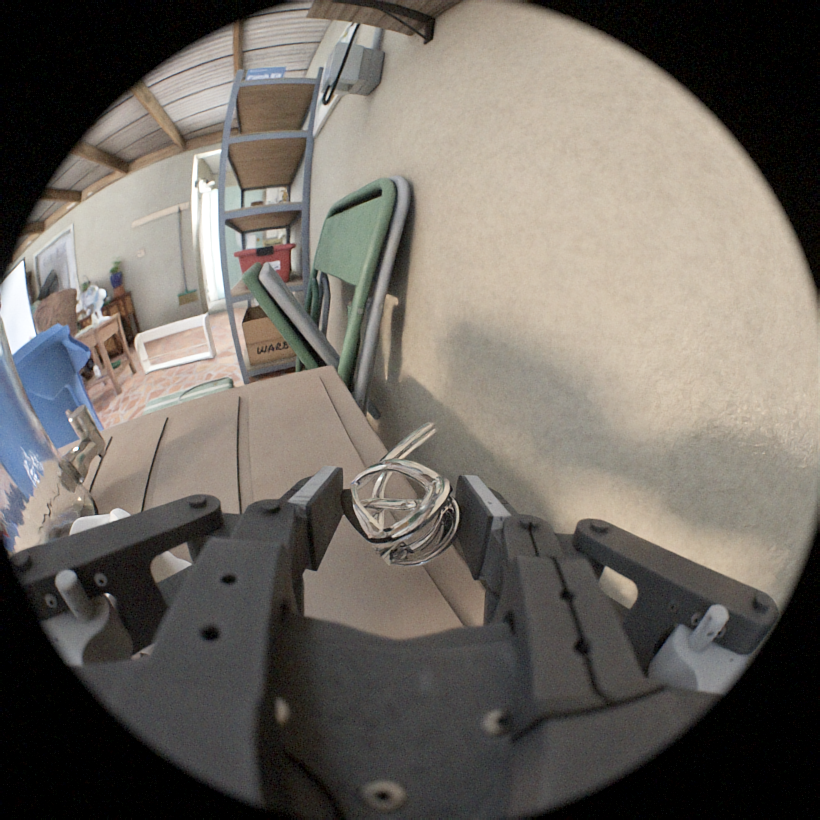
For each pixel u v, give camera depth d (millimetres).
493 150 154
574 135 86
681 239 67
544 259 170
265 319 1158
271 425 222
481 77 97
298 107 629
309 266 1095
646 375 124
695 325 81
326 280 625
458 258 260
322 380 299
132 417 923
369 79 196
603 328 146
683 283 79
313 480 74
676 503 108
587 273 142
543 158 121
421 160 241
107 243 1056
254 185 1267
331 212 509
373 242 296
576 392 183
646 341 118
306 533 57
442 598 118
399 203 276
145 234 1412
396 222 290
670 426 112
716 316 65
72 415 82
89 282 1062
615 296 129
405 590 121
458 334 301
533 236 170
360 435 228
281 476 177
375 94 240
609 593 160
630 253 106
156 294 1959
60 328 236
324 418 238
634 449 142
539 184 139
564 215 136
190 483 154
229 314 1001
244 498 159
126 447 162
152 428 193
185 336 1967
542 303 189
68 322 692
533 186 145
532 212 159
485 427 300
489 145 154
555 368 196
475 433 320
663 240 79
